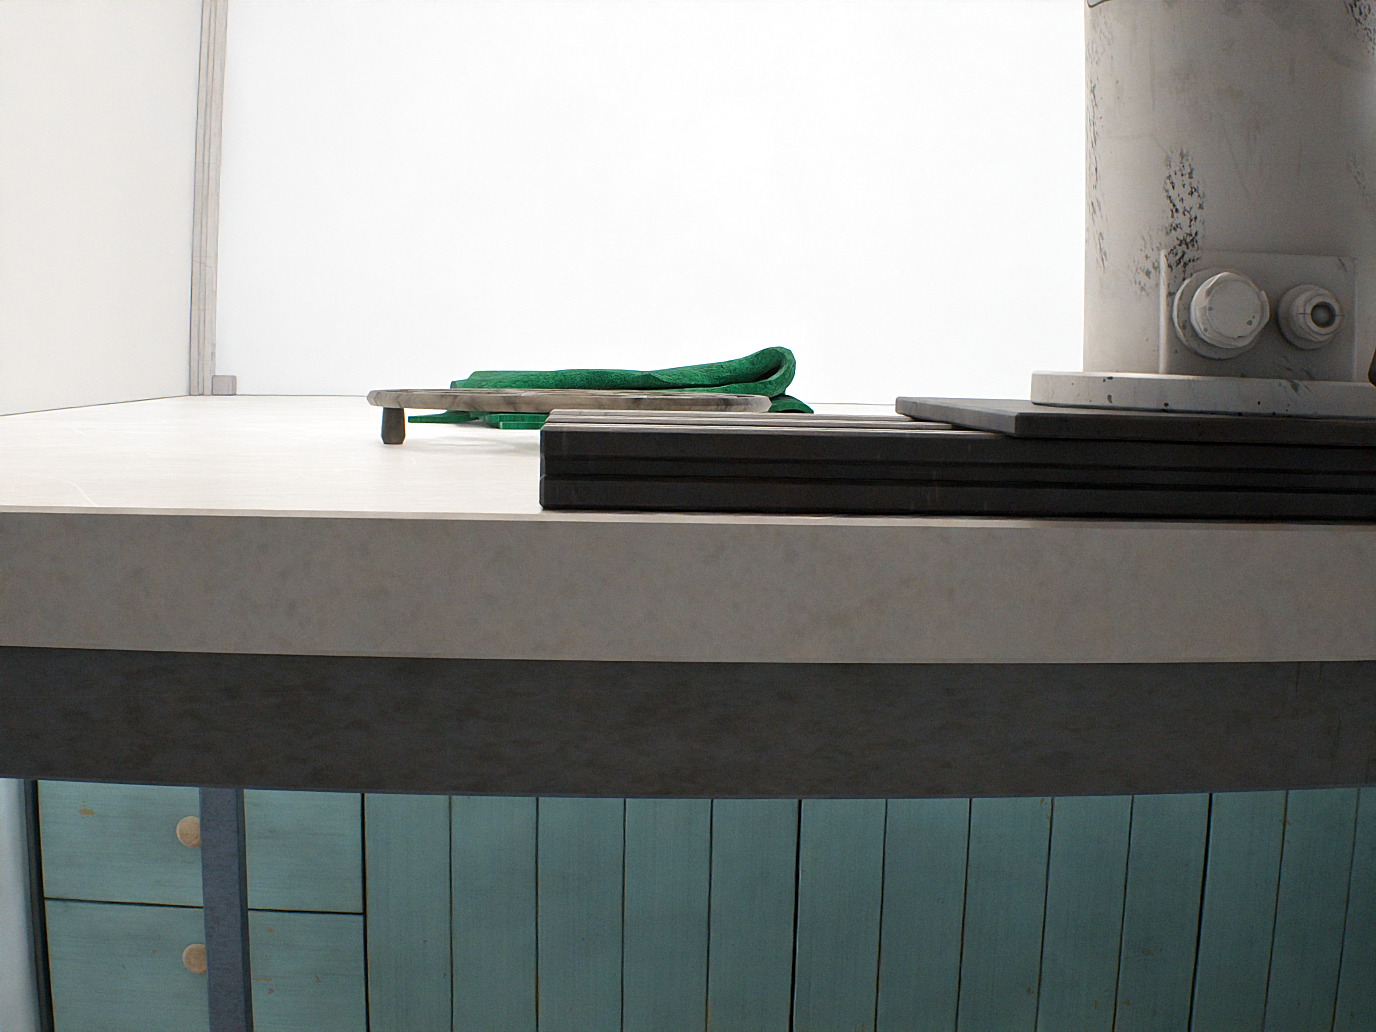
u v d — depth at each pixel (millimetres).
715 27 1667
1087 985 2053
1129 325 520
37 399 1163
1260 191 495
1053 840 2037
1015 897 2040
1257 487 474
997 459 467
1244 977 2063
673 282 1683
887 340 1696
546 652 454
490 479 575
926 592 457
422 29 1655
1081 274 1699
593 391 858
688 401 732
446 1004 2017
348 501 479
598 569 453
